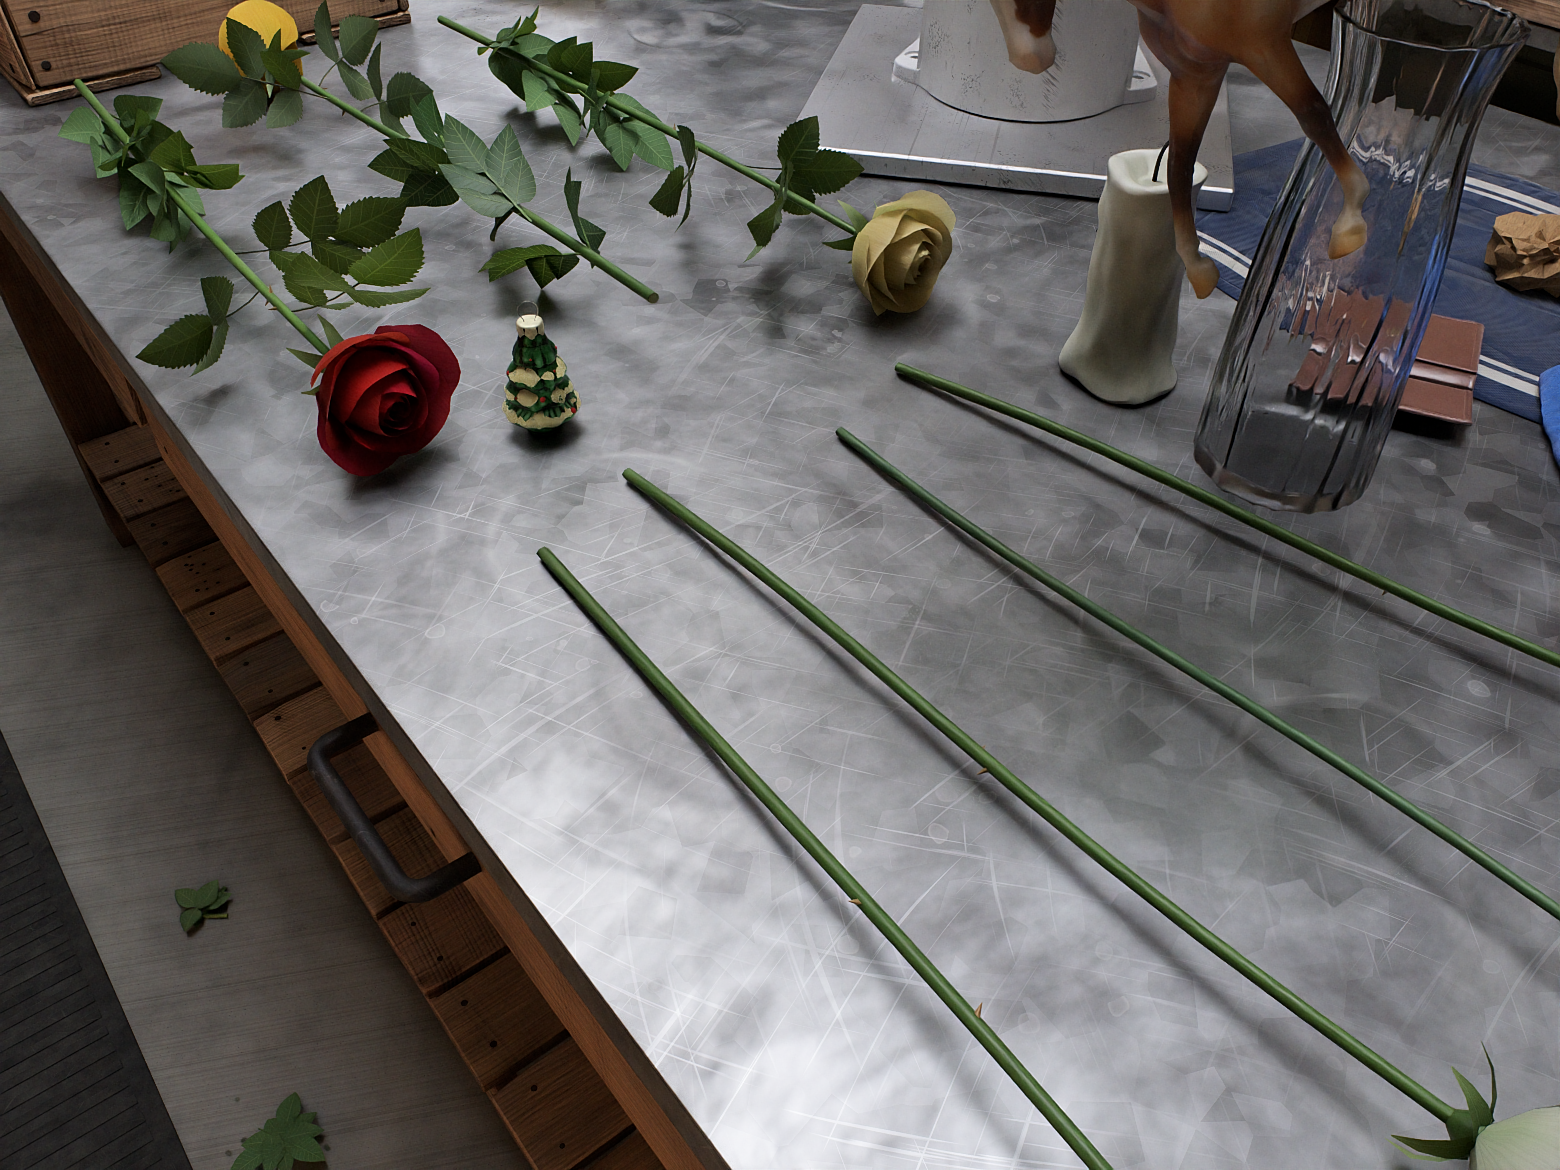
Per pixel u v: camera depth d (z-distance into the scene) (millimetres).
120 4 900
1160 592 529
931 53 877
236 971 1393
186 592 1527
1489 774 458
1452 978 397
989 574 537
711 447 603
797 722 474
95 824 1538
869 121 851
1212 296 713
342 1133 1260
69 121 778
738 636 508
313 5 982
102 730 1650
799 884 421
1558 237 698
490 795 448
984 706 481
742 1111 364
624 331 681
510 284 718
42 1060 1309
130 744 1633
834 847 432
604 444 604
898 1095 367
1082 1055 377
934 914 413
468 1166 1237
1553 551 551
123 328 679
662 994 391
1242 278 726
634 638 507
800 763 459
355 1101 1285
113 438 1758
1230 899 418
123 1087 1288
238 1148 1249
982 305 704
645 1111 516
